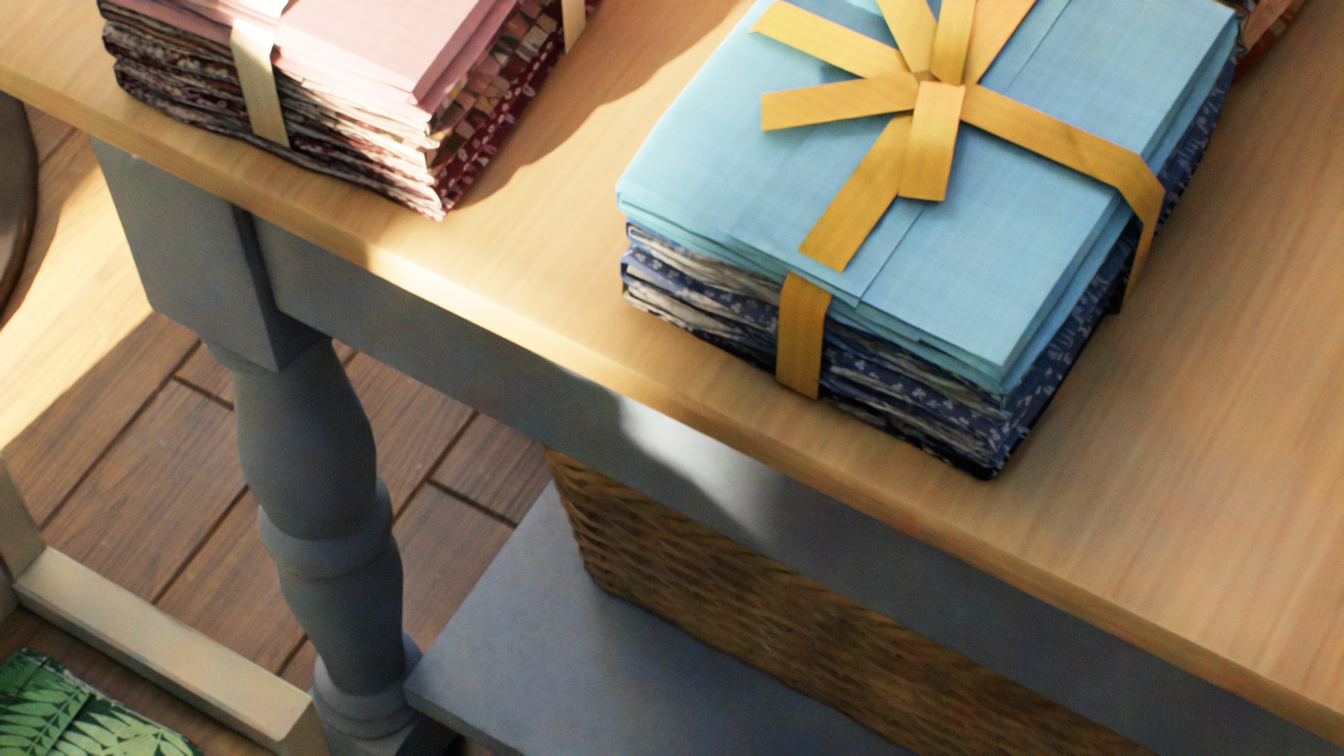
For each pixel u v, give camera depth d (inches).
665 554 37.30
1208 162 23.76
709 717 39.53
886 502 21.86
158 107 24.82
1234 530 21.34
